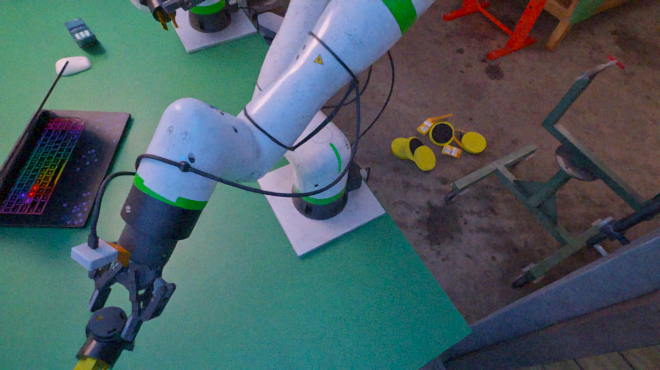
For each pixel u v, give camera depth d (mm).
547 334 874
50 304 796
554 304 881
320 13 695
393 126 2288
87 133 1020
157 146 465
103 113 1062
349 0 527
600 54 2802
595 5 2440
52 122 1034
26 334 762
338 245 908
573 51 2802
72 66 1150
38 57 1197
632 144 2326
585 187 2125
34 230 883
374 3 519
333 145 735
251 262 872
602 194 2105
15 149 760
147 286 525
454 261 1834
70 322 779
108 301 806
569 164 1506
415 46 2722
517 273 1819
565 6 2564
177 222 488
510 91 2522
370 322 815
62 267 840
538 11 2473
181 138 458
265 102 571
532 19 2515
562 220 1997
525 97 2499
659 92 2608
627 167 2223
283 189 966
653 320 614
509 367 1094
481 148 2189
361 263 887
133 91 1142
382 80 2505
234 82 1189
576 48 2824
